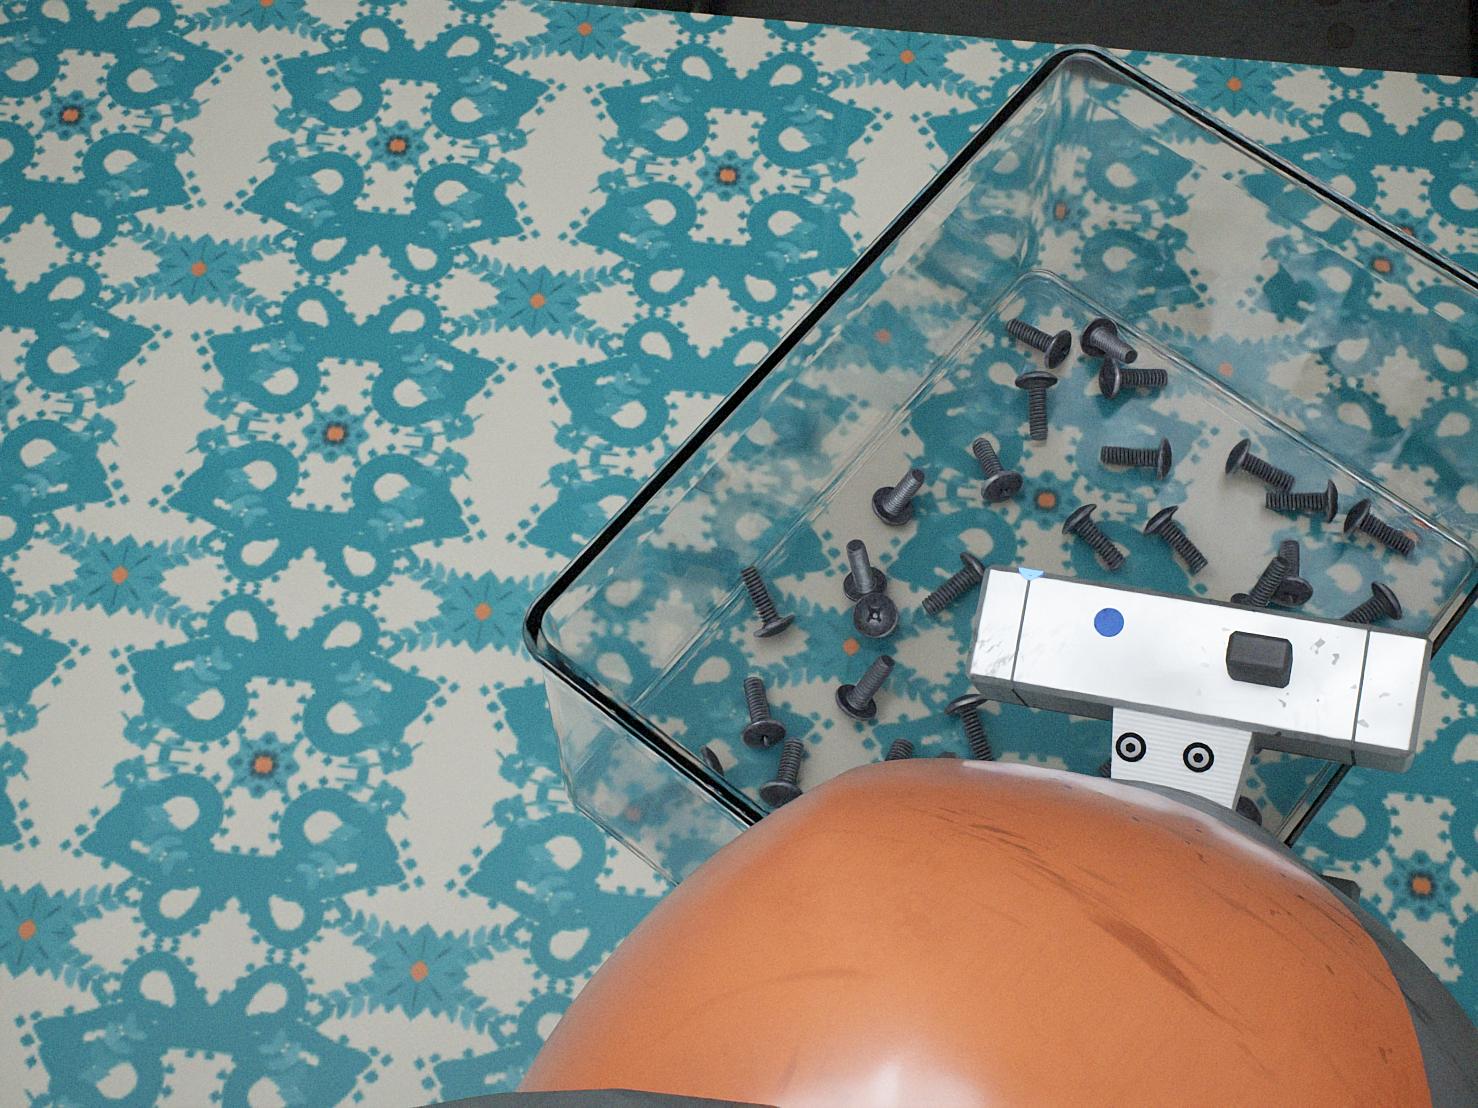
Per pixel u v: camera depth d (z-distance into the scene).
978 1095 0.250
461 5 0.829
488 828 0.686
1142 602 0.459
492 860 0.682
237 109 0.808
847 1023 0.254
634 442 0.747
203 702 0.705
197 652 0.713
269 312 0.770
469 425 0.750
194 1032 0.658
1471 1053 0.298
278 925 0.673
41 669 0.710
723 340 0.764
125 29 0.824
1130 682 0.456
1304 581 0.695
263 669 0.710
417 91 0.812
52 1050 0.656
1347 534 0.710
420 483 0.740
